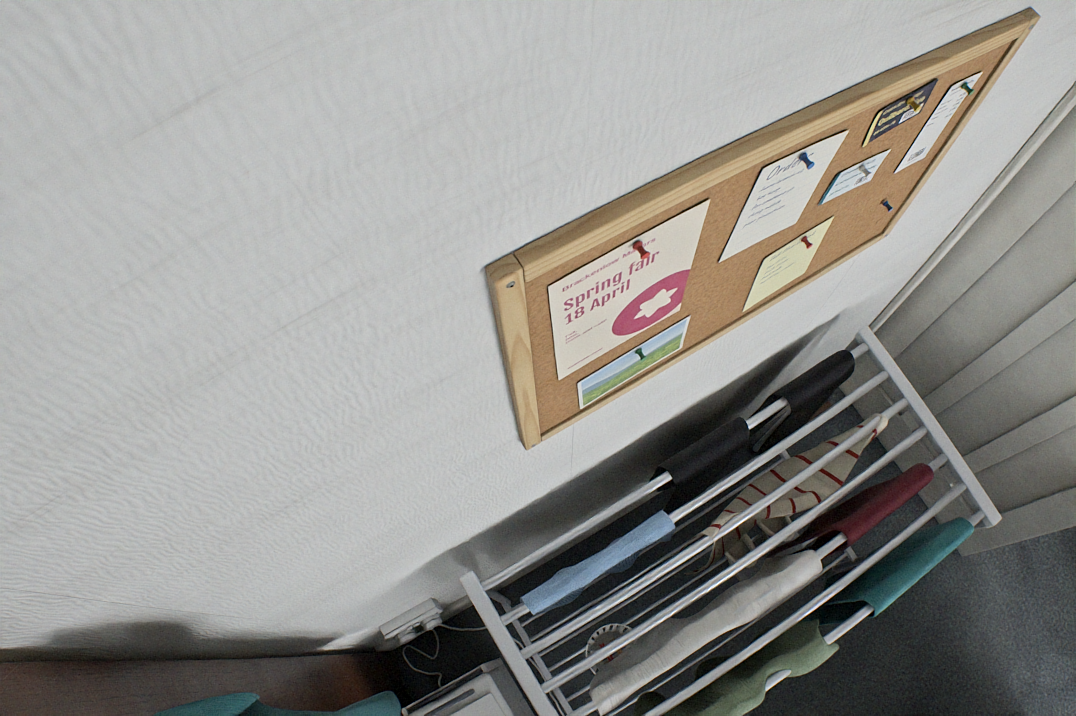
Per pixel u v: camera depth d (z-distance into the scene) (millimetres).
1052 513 1594
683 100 431
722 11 371
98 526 465
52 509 409
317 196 329
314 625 1188
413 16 268
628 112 412
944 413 1860
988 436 1724
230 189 291
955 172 977
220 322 364
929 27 518
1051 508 1590
